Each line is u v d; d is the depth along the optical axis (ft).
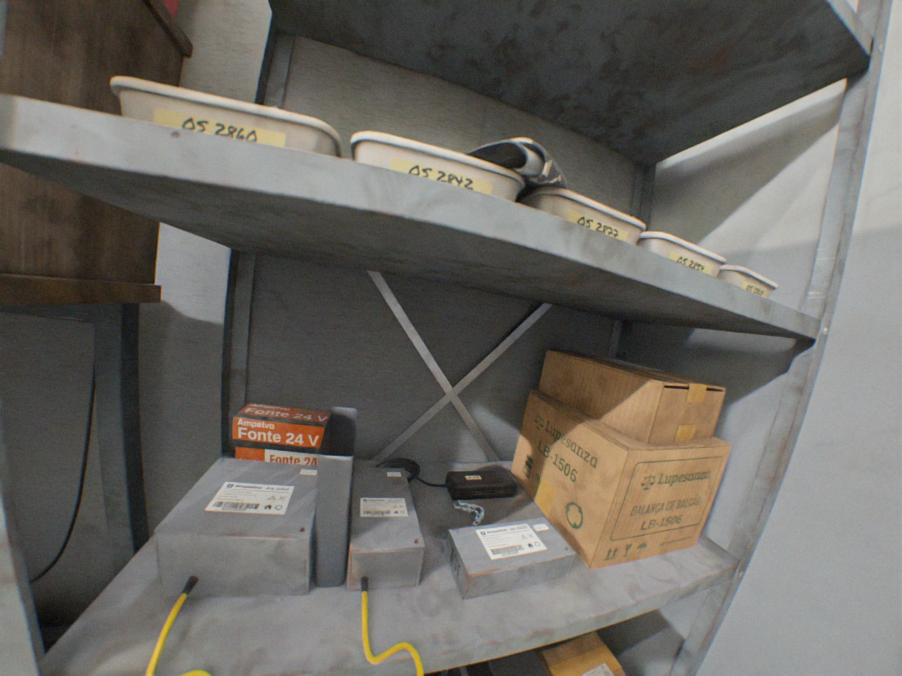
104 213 0.980
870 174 1.087
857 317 1.110
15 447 1.385
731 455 1.555
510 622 0.919
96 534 1.574
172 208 0.671
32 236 0.741
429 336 1.987
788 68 1.109
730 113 1.446
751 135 1.579
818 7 0.864
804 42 0.988
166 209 0.687
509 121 1.897
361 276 1.815
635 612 1.044
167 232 1.472
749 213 1.587
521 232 0.640
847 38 0.928
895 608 0.876
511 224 0.632
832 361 1.179
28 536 1.459
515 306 2.118
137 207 0.693
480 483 1.682
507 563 1.047
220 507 0.899
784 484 1.287
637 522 1.211
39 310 1.079
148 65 1.025
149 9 0.959
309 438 1.541
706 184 1.860
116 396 1.209
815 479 1.176
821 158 1.256
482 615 0.936
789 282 1.376
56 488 1.475
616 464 1.181
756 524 1.206
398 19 1.289
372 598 0.943
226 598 0.824
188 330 1.582
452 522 1.443
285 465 1.240
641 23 1.099
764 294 1.182
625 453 1.147
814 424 1.214
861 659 0.921
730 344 1.650
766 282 1.145
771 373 1.420
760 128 1.530
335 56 1.551
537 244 0.655
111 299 1.047
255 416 1.495
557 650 1.717
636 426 1.244
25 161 0.413
